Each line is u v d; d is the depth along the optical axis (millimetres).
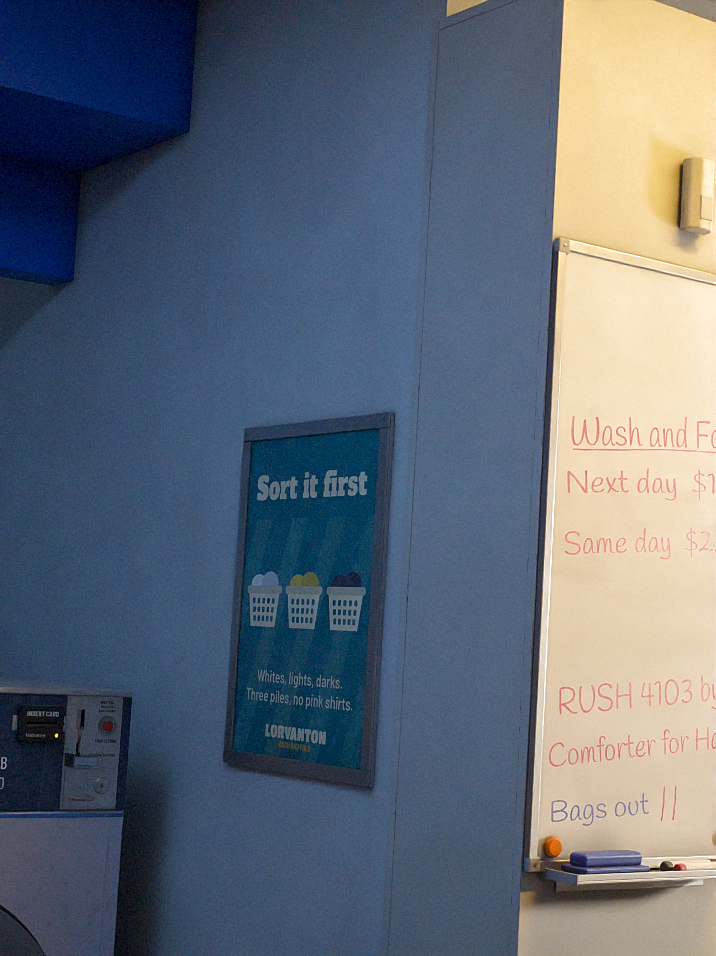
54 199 3918
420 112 2947
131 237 3734
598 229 2655
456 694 2676
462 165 2793
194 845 3291
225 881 3194
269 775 3113
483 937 2571
